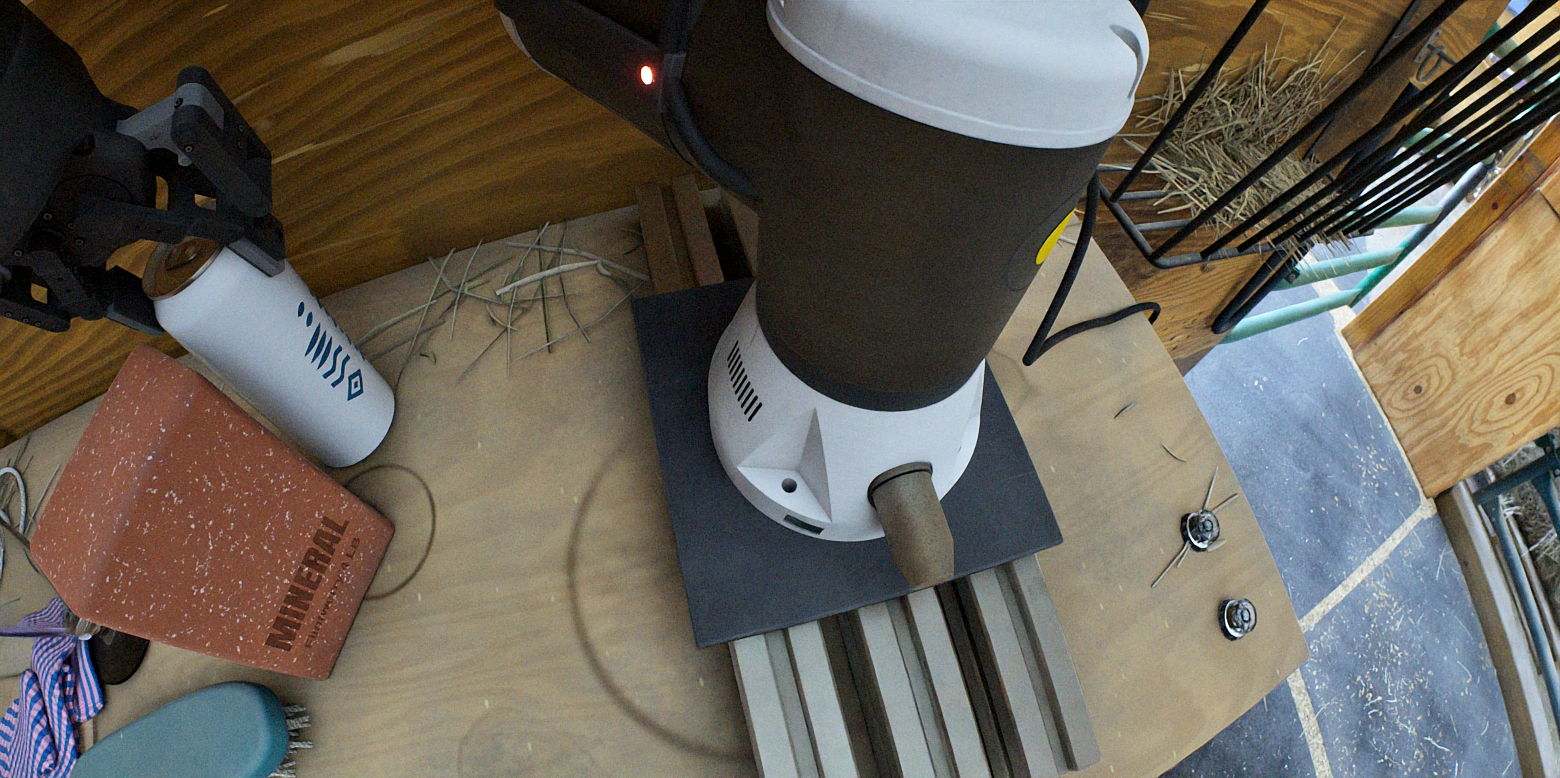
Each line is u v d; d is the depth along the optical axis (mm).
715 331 303
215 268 183
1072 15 88
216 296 186
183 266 184
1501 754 804
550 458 324
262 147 162
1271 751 949
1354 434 1321
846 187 122
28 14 65
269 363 226
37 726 200
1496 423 915
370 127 288
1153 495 316
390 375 348
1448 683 945
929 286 136
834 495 225
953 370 174
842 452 208
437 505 311
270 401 242
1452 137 236
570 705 267
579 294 375
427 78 277
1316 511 1209
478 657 276
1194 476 322
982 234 120
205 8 182
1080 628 283
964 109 94
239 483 186
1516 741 801
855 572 250
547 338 358
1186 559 298
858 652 263
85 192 109
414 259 387
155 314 183
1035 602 249
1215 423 1325
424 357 354
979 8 85
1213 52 379
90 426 146
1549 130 548
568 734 261
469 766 252
